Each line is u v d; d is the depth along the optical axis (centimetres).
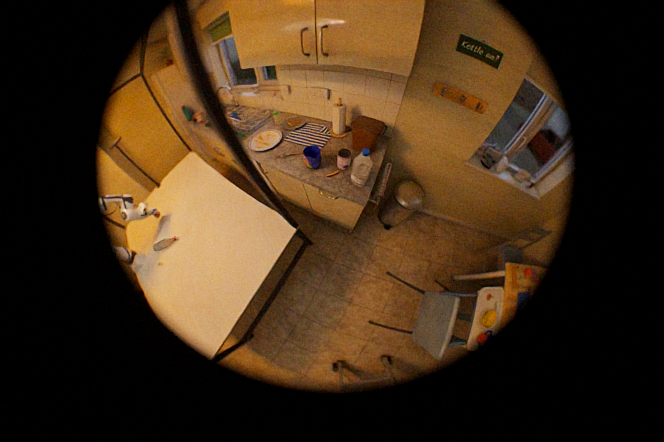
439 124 77.8
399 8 25.5
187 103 129.9
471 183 93.8
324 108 109.2
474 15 23.9
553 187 40.1
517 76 30.3
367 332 71.2
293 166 83.7
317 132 105.6
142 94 83.0
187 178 94.6
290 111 126.6
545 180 50.9
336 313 85.8
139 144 102.9
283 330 70.2
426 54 52.4
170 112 127.4
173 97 106.9
